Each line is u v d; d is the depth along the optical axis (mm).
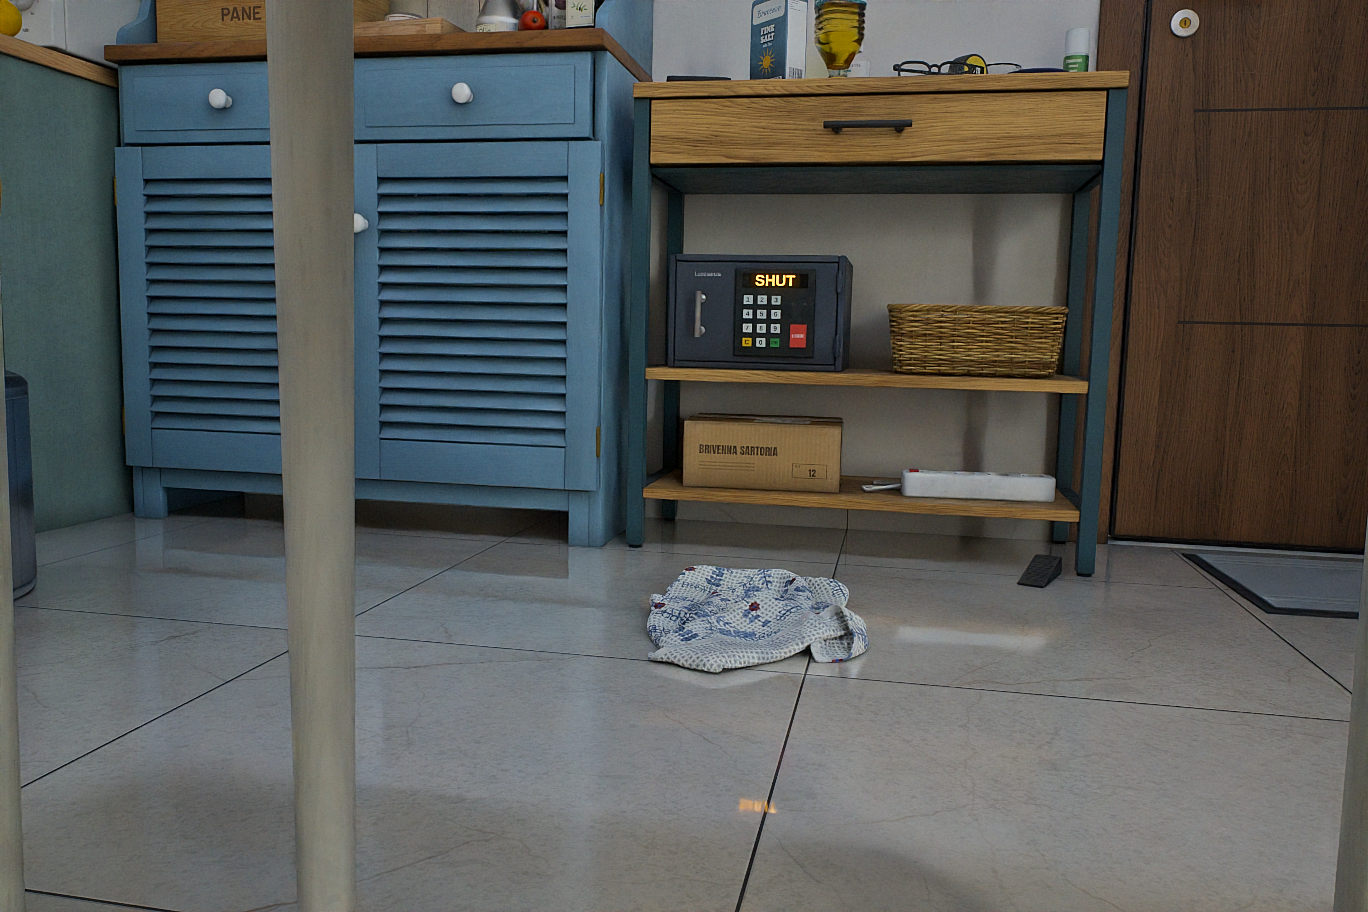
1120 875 769
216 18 1988
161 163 1951
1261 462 1961
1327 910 728
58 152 1898
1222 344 1953
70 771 904
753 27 1818
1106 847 811
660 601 1438
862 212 2057
